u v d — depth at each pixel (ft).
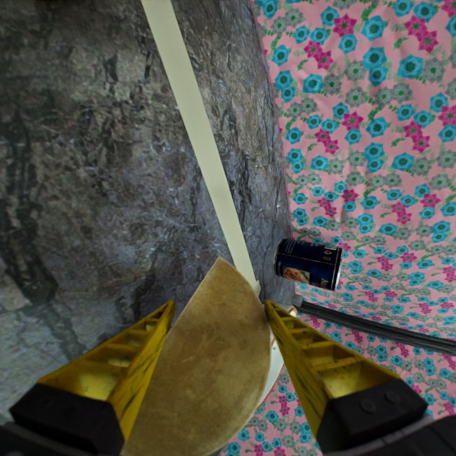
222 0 0.476
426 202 0.671
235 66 0.583
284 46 0.668
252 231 0.814
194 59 0.436
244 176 0.708
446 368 0.807
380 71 0.527
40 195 0.232
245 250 0.780
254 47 0.673
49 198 0.244
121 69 0.297
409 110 0.539
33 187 0.223
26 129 0.201
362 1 0.409
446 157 0.530
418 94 0.488
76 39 0.221
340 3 0.452
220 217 0.613
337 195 0.953
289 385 1.208
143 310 0.408
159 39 0.343
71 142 0.258
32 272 0.229
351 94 0.643
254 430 0.998
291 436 0.900
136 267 0.386
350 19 0.472
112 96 0.297
